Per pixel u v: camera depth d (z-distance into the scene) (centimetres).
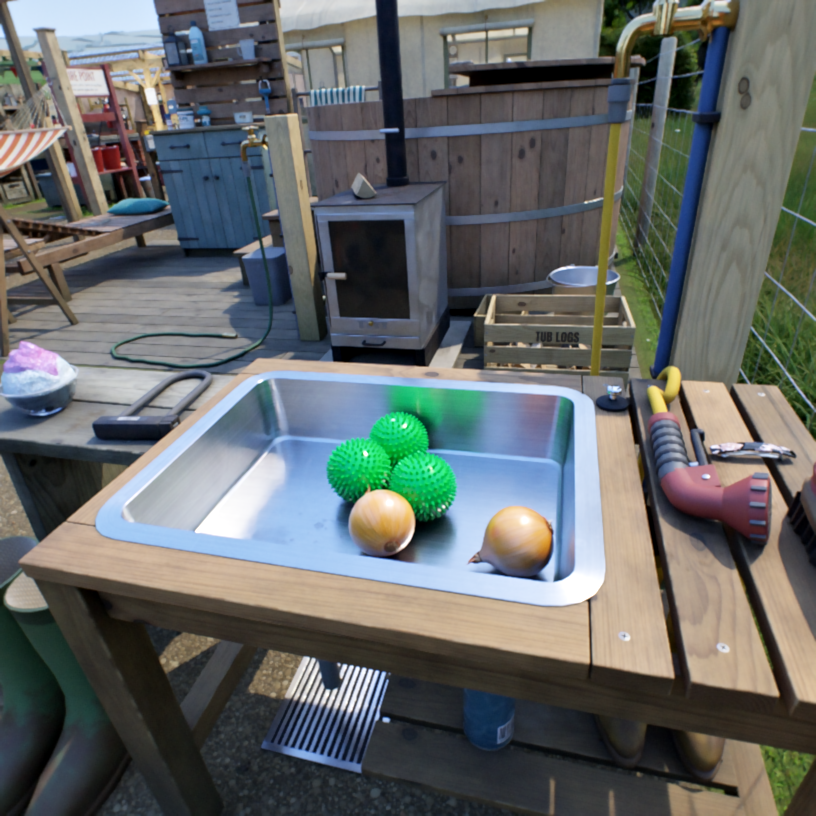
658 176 500.4
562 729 71.6
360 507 63.7
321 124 262.9
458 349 229.0
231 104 399.4
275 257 290.6
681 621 43.3
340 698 98.9
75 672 82.0
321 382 85.9
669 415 63.4
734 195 80.5
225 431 78.4
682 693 42.4
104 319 301.6
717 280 86.7
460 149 231.6
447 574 48.8
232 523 73.4
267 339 259.0
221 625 53.8
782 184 78.3
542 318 219.9
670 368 75.3
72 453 96.2
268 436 89.7
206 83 396.4
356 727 94.3
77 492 120.6
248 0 363.5
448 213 244.9
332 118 253.1
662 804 63.2
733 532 52.2
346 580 49.2
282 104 390.5
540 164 237.2
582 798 64.3
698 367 94.1
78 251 341.7
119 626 60.2
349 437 89.0
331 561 51.1
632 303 273.4
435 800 83.7
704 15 73.8
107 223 392.8
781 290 239.7
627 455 63.4
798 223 326.5
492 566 63.8
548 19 461.5
